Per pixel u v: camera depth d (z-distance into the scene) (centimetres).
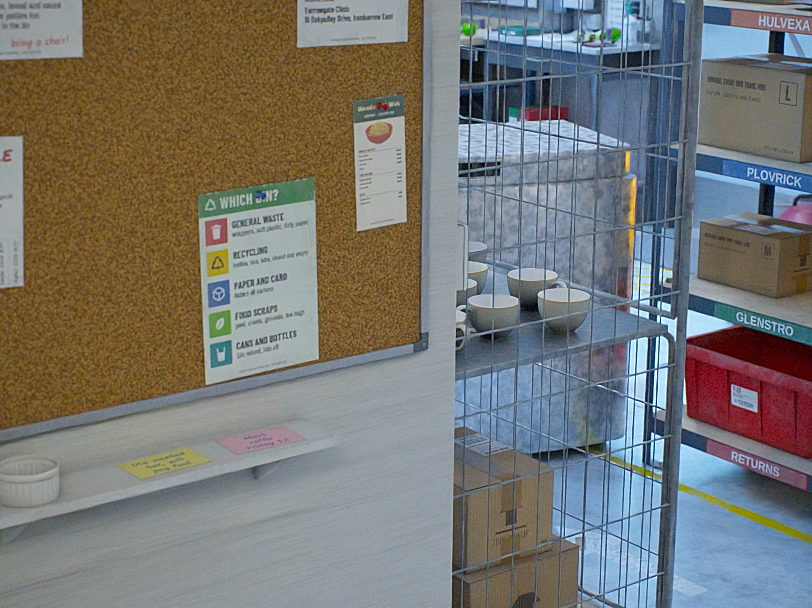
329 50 256.2
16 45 224.8
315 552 277.8
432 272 280.3
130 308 244.5
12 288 232.3
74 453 245.6
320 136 258.6
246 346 258.5
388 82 264.4
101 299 241.2
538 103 906.0
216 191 249.2
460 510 329.3
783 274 485.0
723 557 449.2
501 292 366.0
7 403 235.6
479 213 489.8
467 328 313.7
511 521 334.6
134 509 254.1
